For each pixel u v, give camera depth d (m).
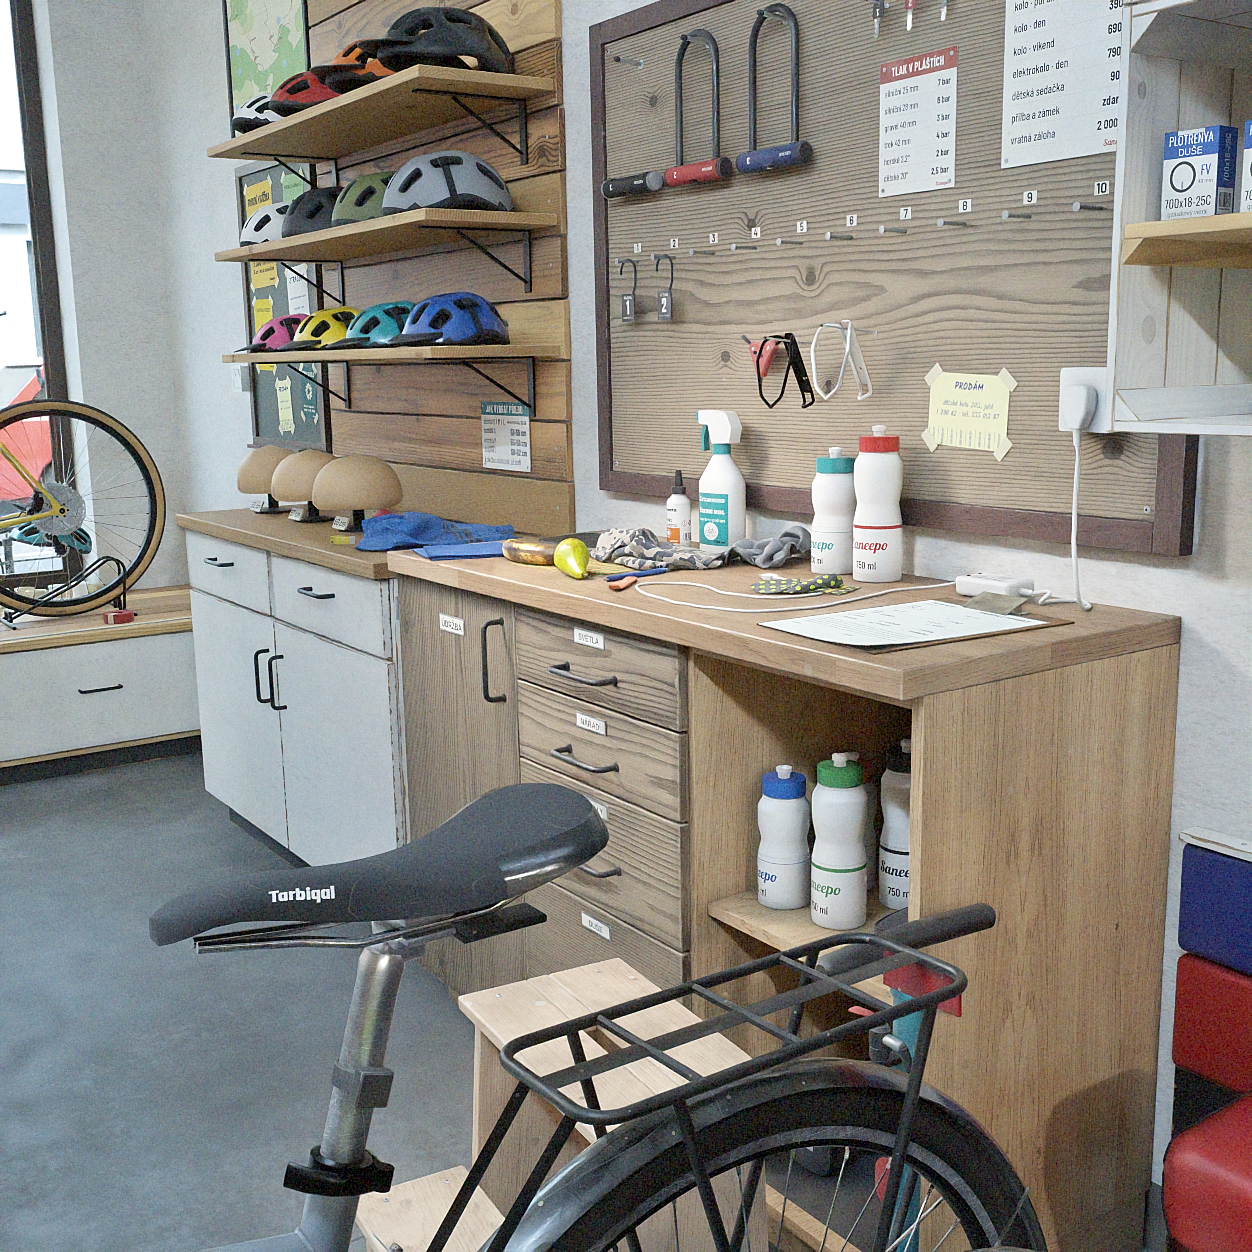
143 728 4.460
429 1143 2.290
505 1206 1.814
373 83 2.823
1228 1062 1.810
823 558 2.217
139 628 4.399
